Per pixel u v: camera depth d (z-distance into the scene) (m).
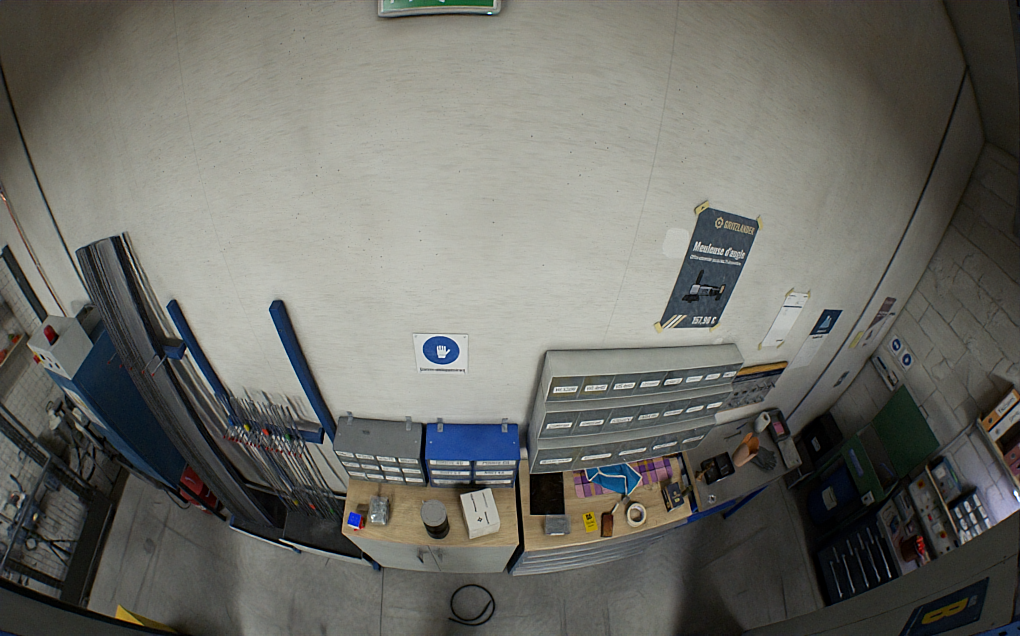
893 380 1.164
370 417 1.287
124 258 0.658
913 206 0.617
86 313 0.817
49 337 0.468
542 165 0.717
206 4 0.359
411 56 0.554
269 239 0.780
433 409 1.252
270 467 1.340
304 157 0.660
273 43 0.476
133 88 0.401
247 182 0.670
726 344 1.117
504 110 0.639
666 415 1.154
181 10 0.340
